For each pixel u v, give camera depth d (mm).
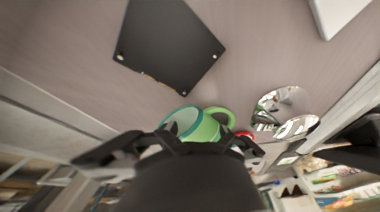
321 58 156
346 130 354
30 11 82
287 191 2209
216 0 94
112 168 69
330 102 248
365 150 293
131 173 75
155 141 112
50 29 90
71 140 179
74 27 92
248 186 55
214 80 153
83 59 109
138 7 86
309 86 196
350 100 236
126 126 194
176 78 136
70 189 166
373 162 241
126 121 184
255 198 51
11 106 129
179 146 86
